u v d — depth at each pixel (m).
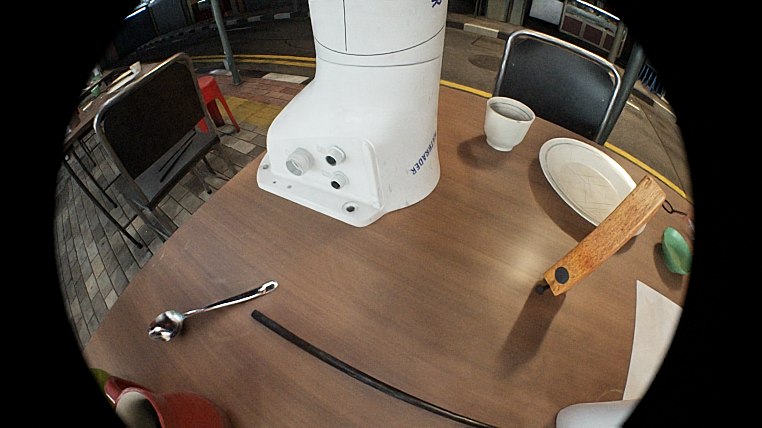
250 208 0.275
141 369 0.161
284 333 0.186
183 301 0.207
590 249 0.161
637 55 0.645
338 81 0.182
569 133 0.365
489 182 0.290
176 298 0.208
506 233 0.246
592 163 0.304
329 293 0.214
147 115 0.547
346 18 0.139
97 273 1.021
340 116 0.203
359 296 0.212
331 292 0.215
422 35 0.152
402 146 0.218
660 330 0.159
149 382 0.155
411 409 0.157
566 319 0.187
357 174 0.236
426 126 0.220
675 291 0.180
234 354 0.180
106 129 0.444
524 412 0.146
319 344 0.188
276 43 3.373
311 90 0.213
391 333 0.192
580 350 0.169
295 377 0.172
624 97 0.830
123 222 1.256
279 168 0.284
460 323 0.195
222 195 0.290
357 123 0.200
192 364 0.172
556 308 0.195
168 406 0.097
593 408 0.104
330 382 0.170
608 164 0.294
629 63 0.711
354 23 0.141
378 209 0.255
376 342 0.188
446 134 0.350
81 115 0.726
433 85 0.195
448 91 0.439
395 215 0.263
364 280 0.221
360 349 0.185
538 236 0.242
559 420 0.132
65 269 1.016
